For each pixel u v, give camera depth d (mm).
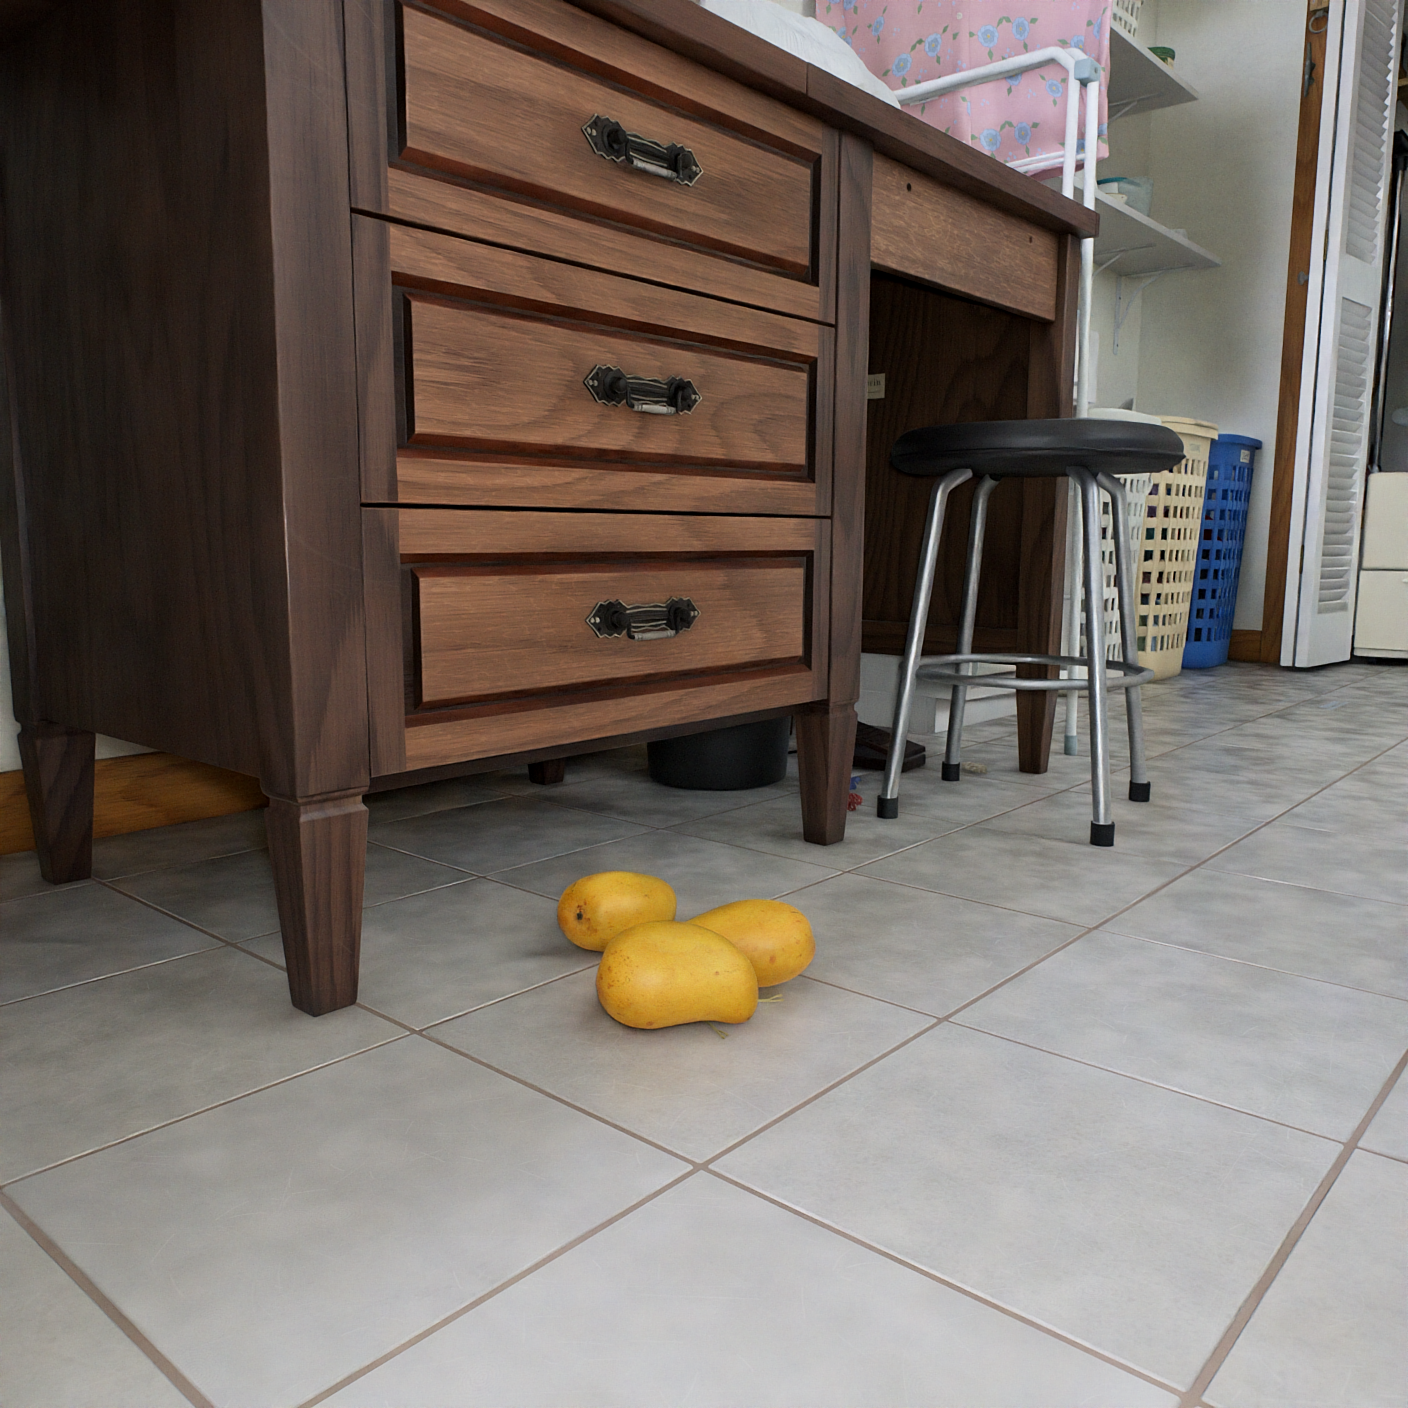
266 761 778
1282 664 2901
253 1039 761
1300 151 2948
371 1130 645
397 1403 443
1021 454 1216
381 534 788
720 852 1217
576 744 976
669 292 974
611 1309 498
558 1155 621
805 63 1045
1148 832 1313
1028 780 1590
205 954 914
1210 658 2969
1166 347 3225
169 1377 458
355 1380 457
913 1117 664
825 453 1161
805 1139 639
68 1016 795
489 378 844
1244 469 2953
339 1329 484
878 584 1776
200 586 829
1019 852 1225
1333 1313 498
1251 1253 539
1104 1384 455
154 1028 777
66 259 920
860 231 1166
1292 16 2942
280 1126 649
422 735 829
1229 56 3046
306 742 759
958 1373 461
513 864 1169
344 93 735
